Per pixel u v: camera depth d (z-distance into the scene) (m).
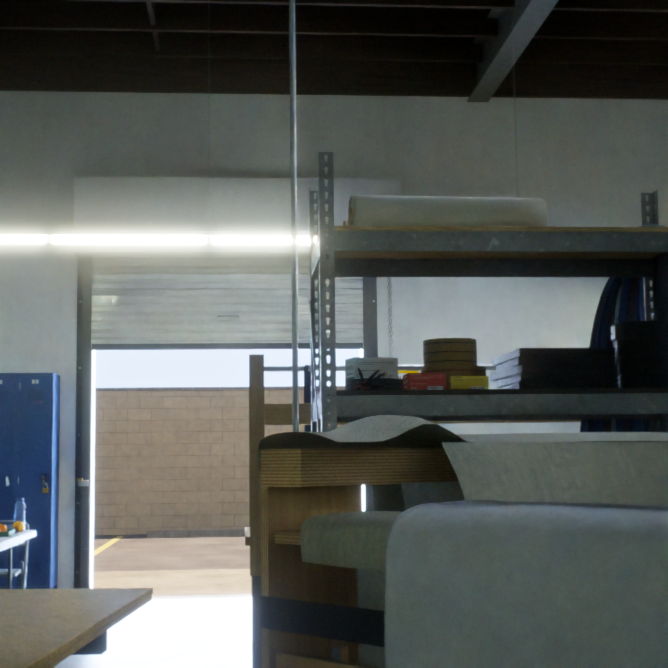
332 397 3.365
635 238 3.495
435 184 10.667
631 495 2.001
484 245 3.455
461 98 10.779
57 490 10.010
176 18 9.672
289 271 10.416
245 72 10.589
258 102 10.619
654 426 3.941
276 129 10.604
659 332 3.529
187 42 10.284
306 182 10.265
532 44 10.541
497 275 3.952
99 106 10.496
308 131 10.626
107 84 10.474
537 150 10.782
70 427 10.158
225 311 10.309
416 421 1.866
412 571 1.549
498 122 10.782
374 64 10.696
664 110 10.926
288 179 10.255
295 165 3.982
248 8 9.732
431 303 10.540
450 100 10.768
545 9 8.568
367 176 10.624
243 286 10.356
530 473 1.929
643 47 10.623
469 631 1.466
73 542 10.050
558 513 1.433
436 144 10.710
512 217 3.590
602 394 3.433
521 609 1.410
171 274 10.317
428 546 1.535
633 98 10.892
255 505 4.685
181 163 10.498
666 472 2.052
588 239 3.483
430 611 1.518
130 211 10.110
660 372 3.506
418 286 10.547
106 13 9.629
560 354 3.489
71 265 10.316
